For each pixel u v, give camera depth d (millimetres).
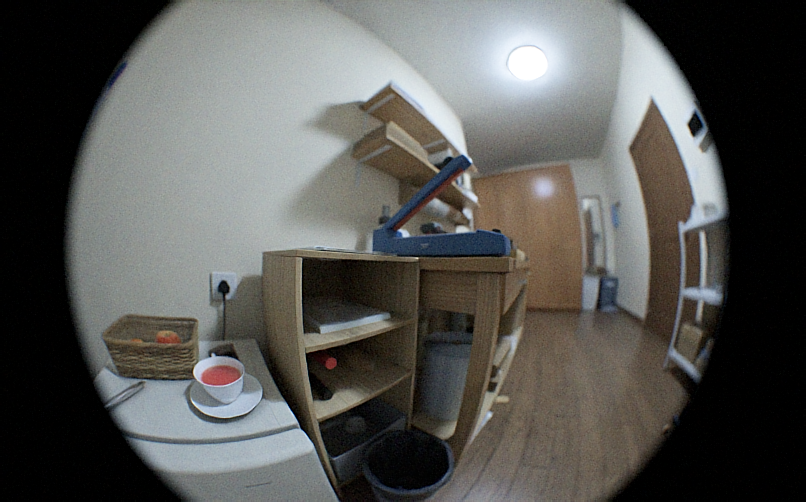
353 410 600
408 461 334
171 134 231
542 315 2097
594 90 799
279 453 110
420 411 561
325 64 666
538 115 1616
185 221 328
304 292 602
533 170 2388
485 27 719
